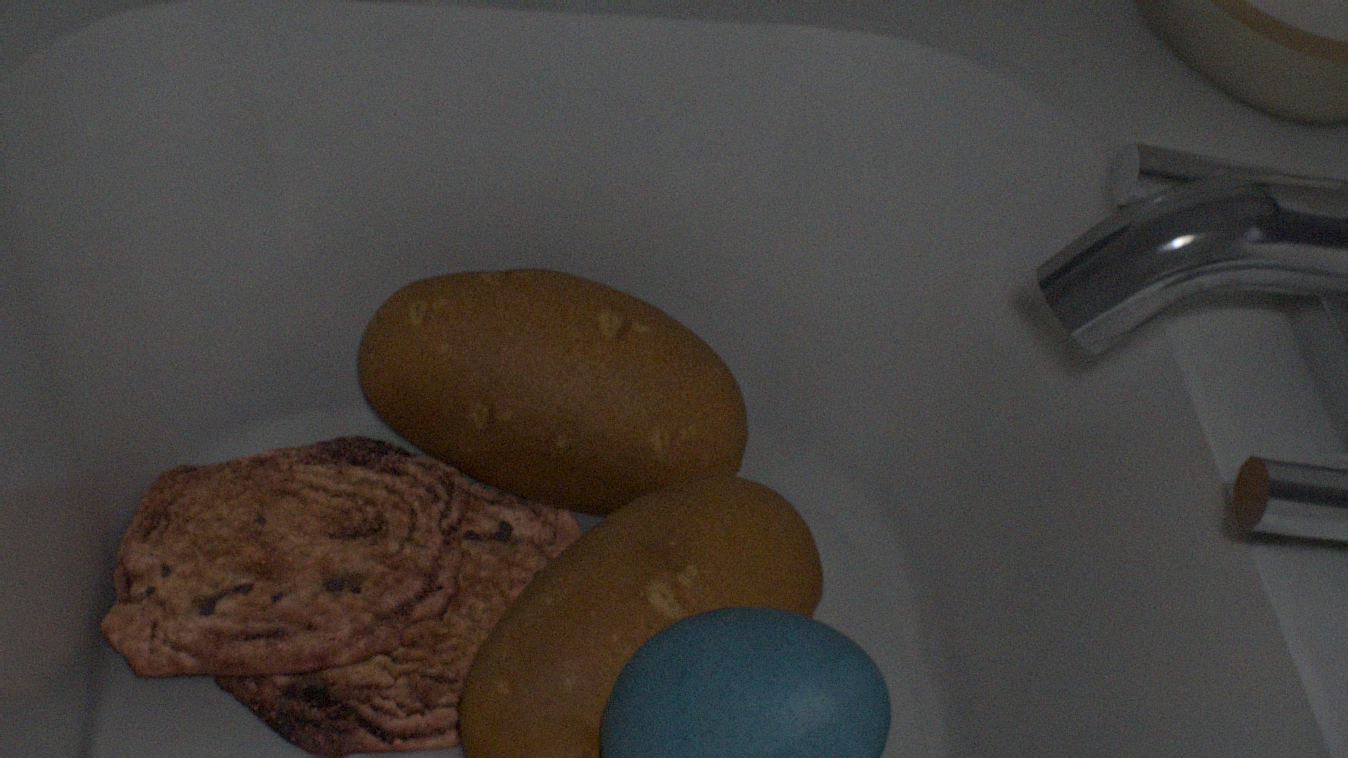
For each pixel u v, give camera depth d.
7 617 0.543
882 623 0.664
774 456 0.710
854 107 0.670
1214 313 0.574
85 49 0.616
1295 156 0.632
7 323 0.576
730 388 0.663
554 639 0.562
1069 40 0.665
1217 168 0.515
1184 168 0.513
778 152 0.677
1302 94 0.634
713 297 0.698
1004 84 0.649
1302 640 0.493
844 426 0.702
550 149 0.669
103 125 0.626
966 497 0.660
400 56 0.650
